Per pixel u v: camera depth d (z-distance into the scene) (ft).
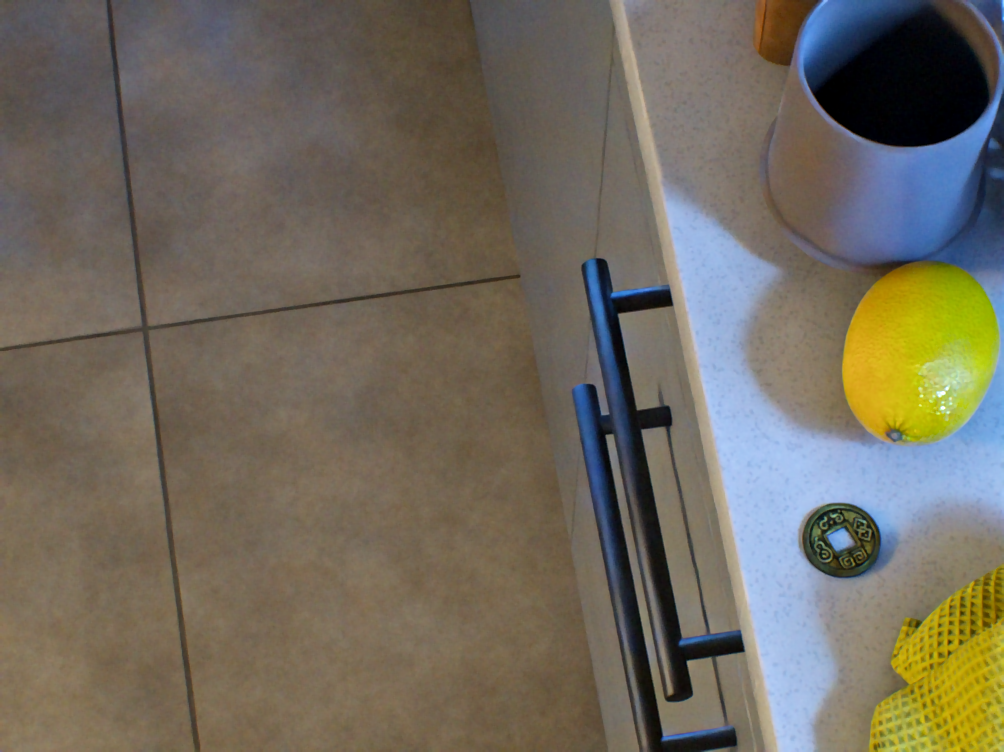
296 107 7.247
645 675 4.268
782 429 3.627
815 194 3.551
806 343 3.679
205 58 7.306
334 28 7.349
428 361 6.948
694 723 4.691
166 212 7.113
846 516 3.571
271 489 6.799
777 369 3.662
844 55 3.657
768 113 3.824
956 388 3.471
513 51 6.098
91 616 6.654
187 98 7.255
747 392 3.648
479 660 6.623
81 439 6.846
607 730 6.130
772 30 3.791
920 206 3.513
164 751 6.517
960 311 3.497
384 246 7.080
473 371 6.938
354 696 6.581
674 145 3.801
